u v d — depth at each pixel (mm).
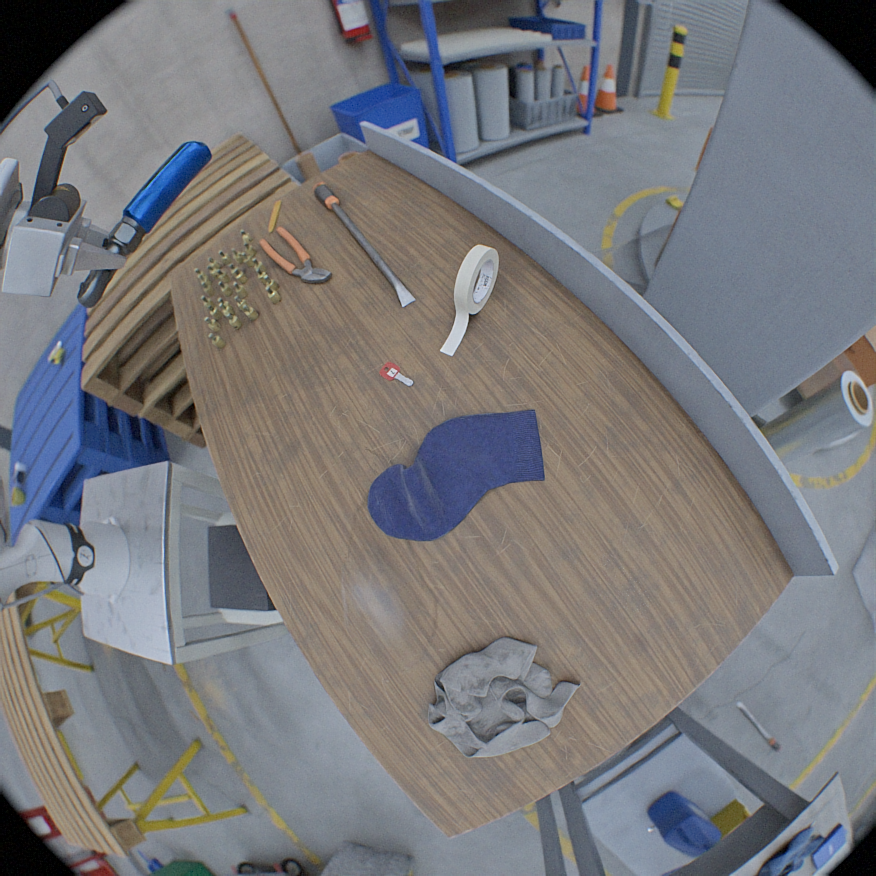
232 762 1056
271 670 1171
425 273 521
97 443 1019
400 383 472
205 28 538
